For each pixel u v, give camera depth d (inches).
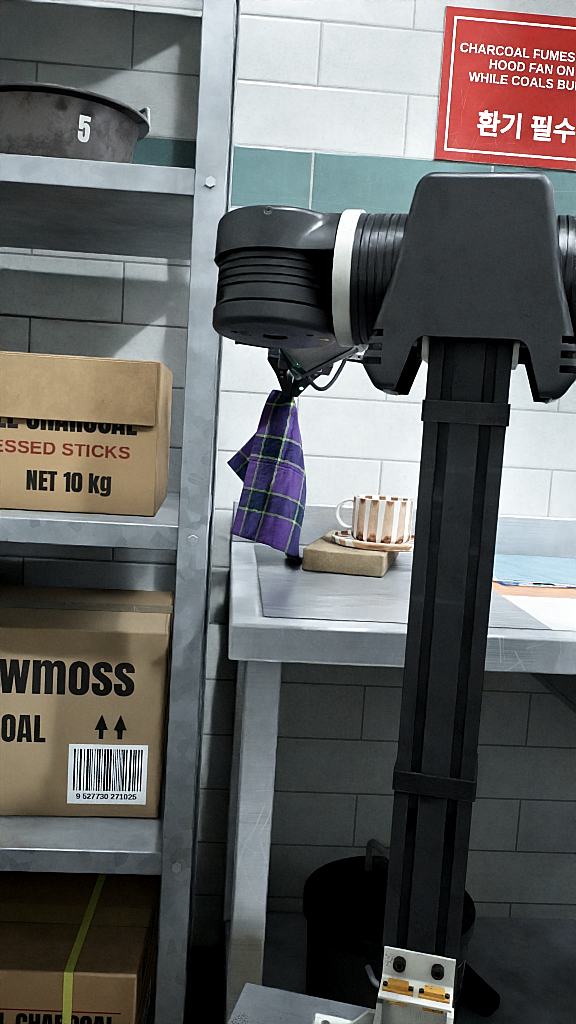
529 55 57.23
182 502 40.21
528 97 57.54
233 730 58.50
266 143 57.07
